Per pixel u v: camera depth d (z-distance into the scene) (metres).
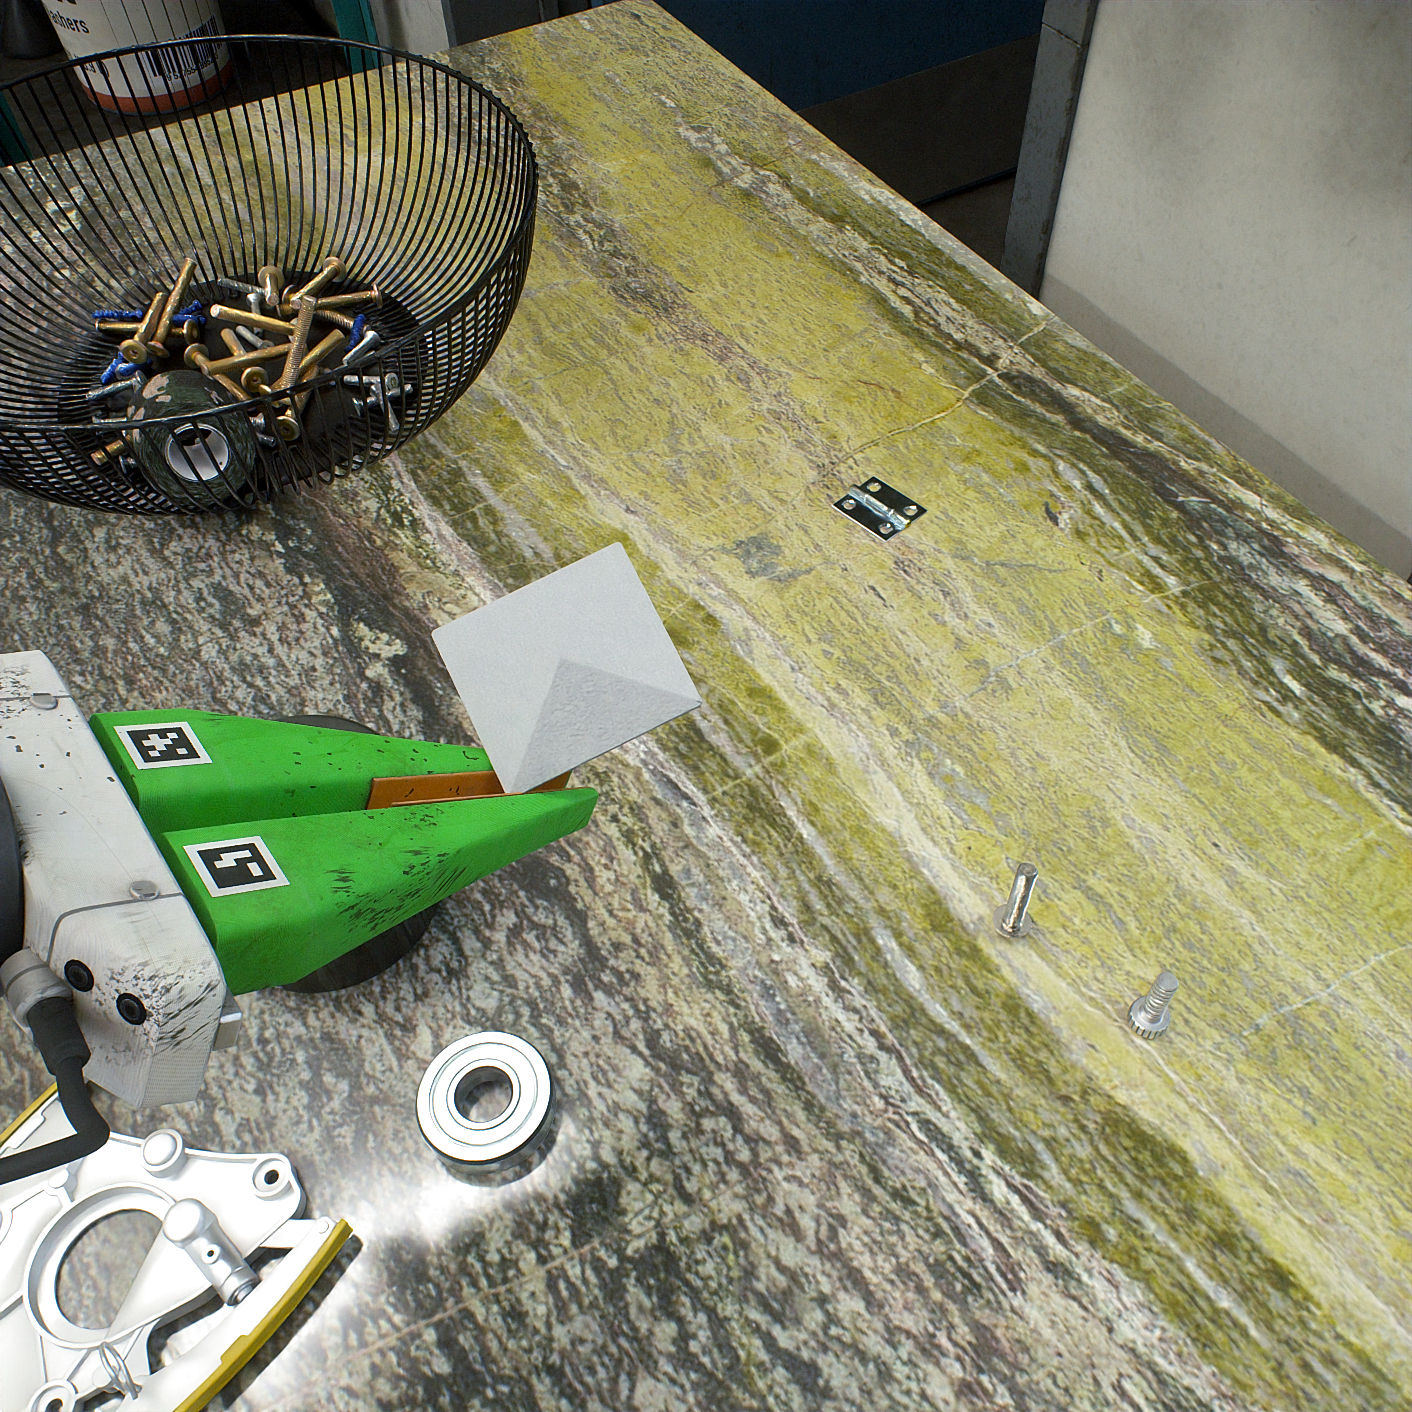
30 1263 0.459
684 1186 0.477
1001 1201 0.470
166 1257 0.459
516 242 0.667
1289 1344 0.439
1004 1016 0.515
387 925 0.326
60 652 0.653
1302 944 0.531
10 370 0.800
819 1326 0.446
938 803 0.579
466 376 0.692
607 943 0.540
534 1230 0.469
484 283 0.646
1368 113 0.682
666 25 1.067
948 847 0.565
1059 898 0.547
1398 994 0.516
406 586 0.675
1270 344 0.797
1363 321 0.733
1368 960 0.526
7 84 0.787
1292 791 0.578
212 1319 0.454
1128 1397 0.431
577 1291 0.455
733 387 0.771
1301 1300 0.448
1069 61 0.841
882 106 2.285
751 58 2.094
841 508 0.701
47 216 0.821
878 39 2.190
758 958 0.534
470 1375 0.440
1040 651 0.634
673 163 0.933
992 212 2.486
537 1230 0.469
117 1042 0.263
